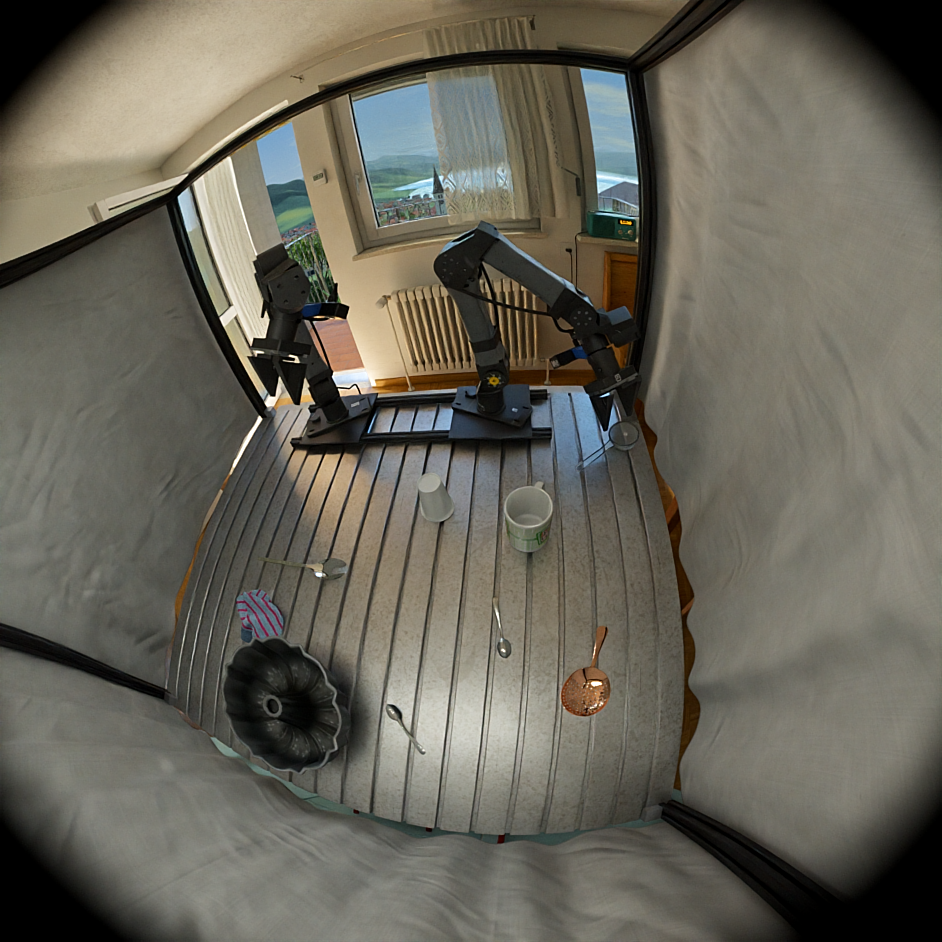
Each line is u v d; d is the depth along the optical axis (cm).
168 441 62.3
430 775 36.8
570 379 209.2
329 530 69.8
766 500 30.3
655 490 65.2
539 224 145.0
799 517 22.5
